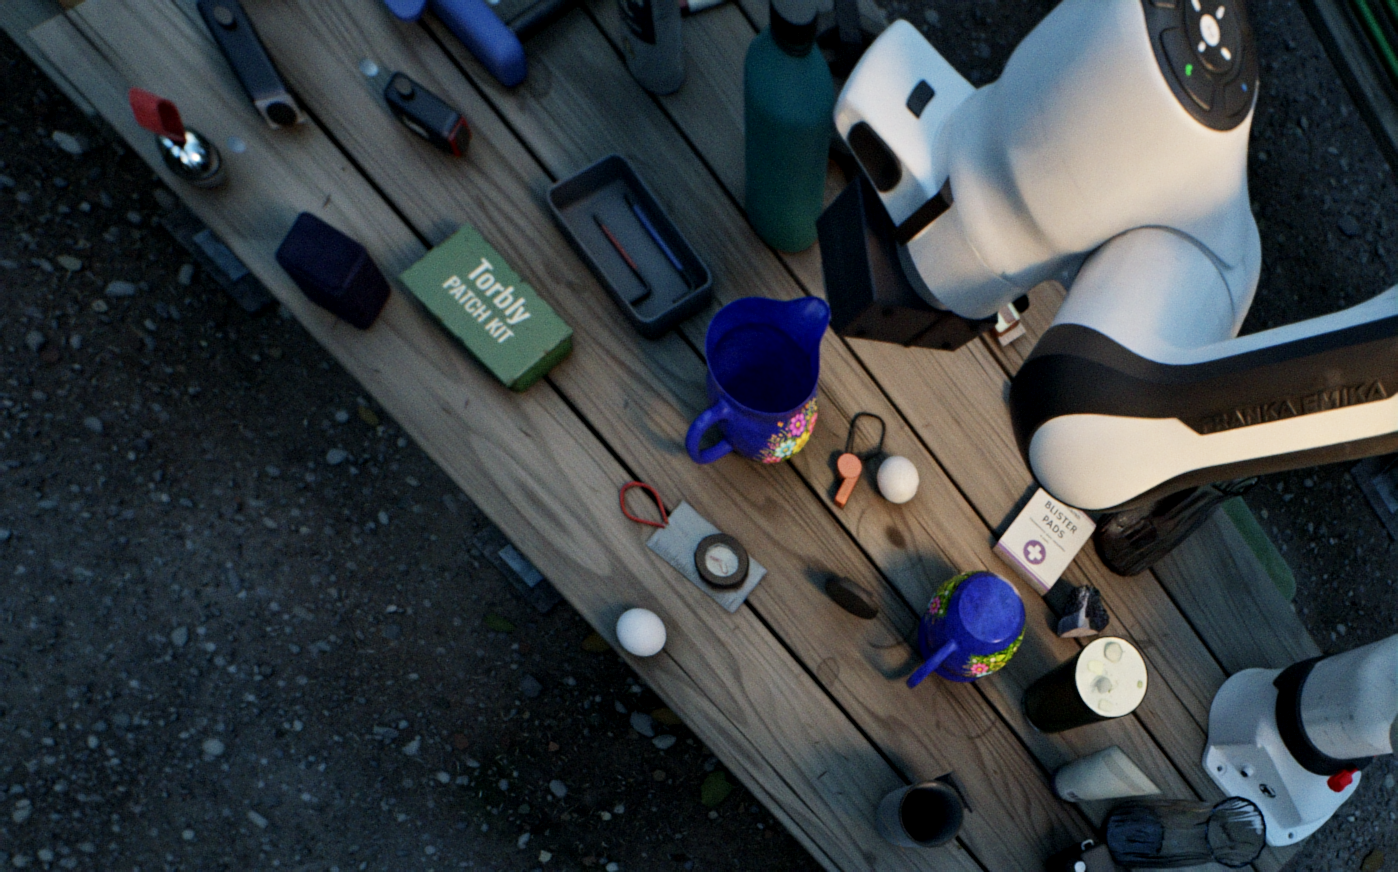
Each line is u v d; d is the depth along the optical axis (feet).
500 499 2.242
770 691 2.489
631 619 2.236
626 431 2.333
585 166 2.183
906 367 2.572
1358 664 2.329
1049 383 1.242
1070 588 2.781
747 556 2.402
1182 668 2.930
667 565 2.382
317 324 2.097
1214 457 1.244
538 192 2.237
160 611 4.029
